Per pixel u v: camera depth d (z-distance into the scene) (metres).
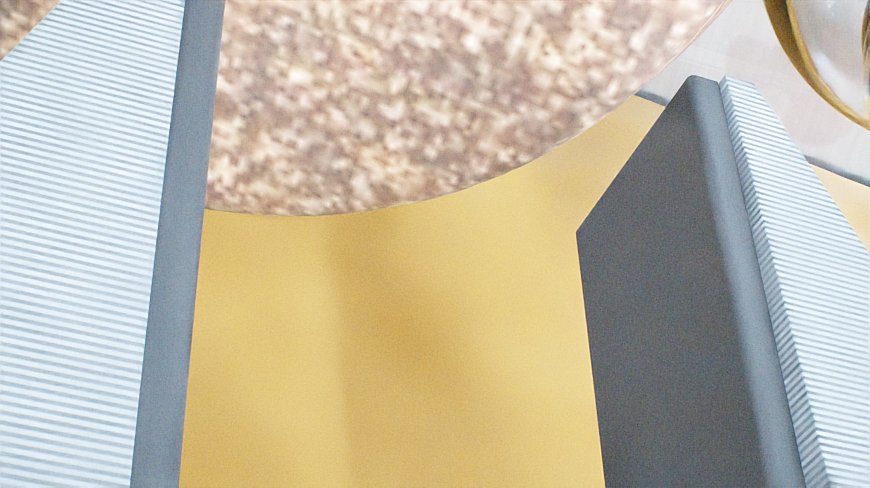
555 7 0.087
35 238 0.052
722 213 0.071
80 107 0.057
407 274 0.166
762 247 0.070
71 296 0.051
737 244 0.070
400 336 0.157
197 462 0.135
